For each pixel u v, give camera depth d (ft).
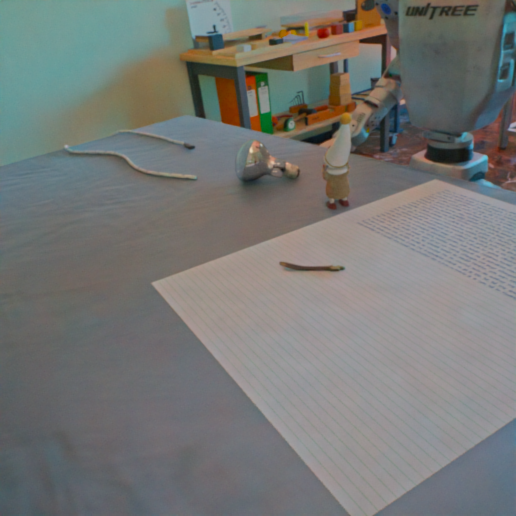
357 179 2.768
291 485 1.175
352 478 1.174
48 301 1.987
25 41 7.286
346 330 1.646
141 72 8.484
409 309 1.710
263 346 1.618
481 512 1.074
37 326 1.845
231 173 3.052
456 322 1.626
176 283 2.007
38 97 7.668
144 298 1.937
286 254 2.122
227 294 1.902
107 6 7.776
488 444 1.218
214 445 1.297
